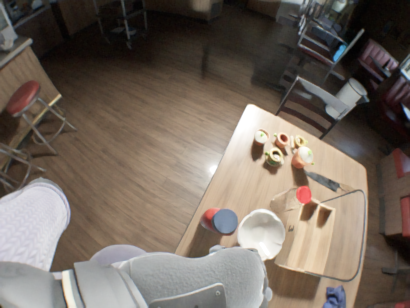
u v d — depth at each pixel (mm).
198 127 1505
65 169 1053
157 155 1296
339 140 1757
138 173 1188
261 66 2271
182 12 2726
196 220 433
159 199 1118
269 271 376
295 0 3194
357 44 4552
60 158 1087
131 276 52
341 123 1948
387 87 1738
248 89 1913
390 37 2595
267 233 421
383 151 1814
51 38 1707
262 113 693
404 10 1851
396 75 1538
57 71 1659
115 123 1382
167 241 972
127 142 1306
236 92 1846
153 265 61
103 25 2566
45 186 129
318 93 804
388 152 1844
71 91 1500
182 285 57
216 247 145
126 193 1089
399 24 2154
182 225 1050
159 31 2489
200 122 1539
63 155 1108
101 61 1856
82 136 1245
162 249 936
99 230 898
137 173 1186
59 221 106
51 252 69
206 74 1942
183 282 58
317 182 556
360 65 2693
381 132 2010
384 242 1087
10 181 800
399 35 2208
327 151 647
